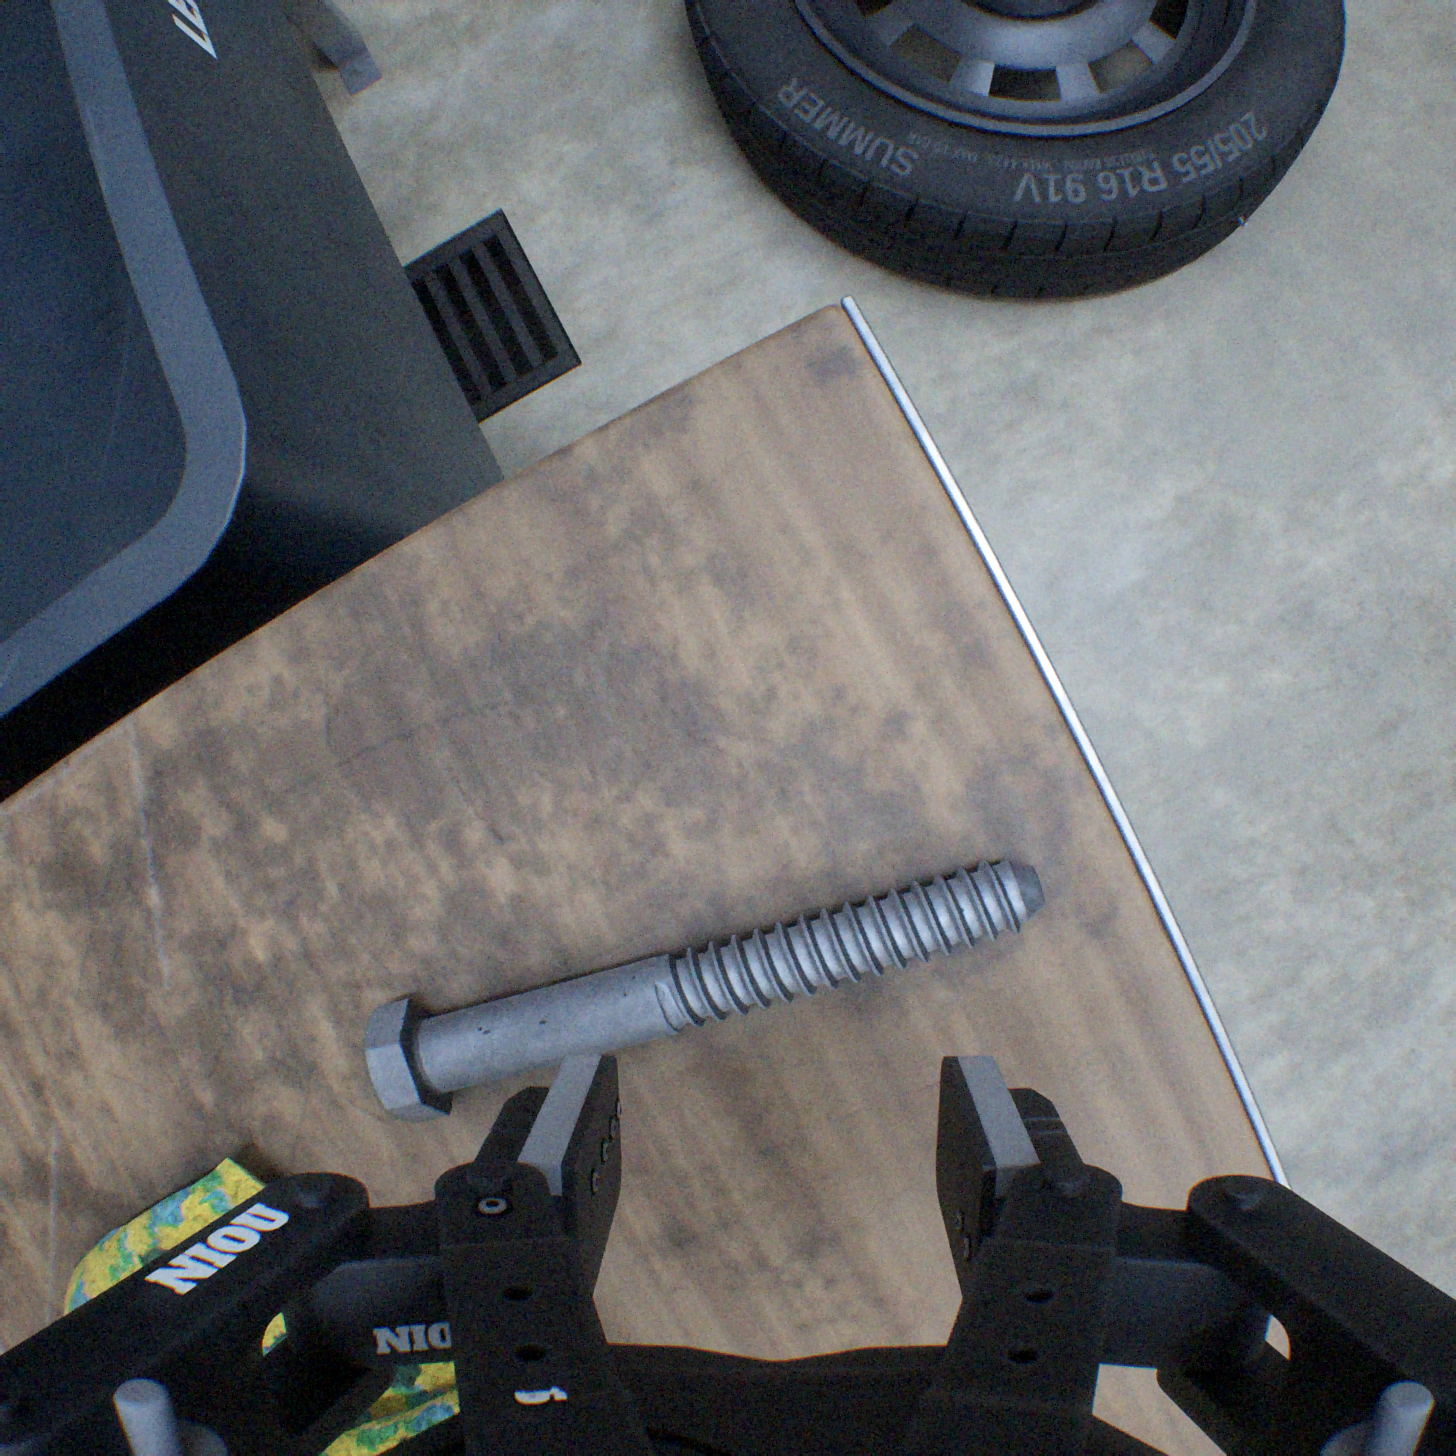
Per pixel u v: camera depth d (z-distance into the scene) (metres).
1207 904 1.104
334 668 0.259
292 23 1.066
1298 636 1.084
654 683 0.250
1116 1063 0.241
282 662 0.261
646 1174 0.254
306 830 0.262
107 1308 0.090
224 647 0.498
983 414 1.116
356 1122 0.263
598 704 0.252
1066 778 0.240
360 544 0.493
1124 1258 0.113
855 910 0.235
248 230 0.480
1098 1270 0.094
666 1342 0.255
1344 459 1.071
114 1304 0.091
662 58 1.142
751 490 0.246
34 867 0.273
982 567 0.242
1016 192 0.908
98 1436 0.075
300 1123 0.265
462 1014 0.243
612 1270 0.256
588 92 1.153
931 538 0.242
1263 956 1.098
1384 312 1.058
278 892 0.263
